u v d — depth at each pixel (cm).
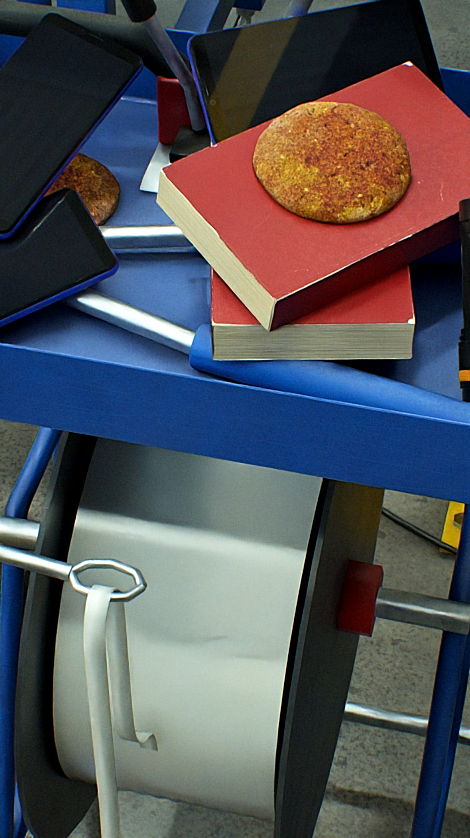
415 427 89.8
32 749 116.6
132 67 106.5
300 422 91.6
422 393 94.7
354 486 121.3
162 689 114.7
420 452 91.0
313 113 98.8
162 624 113.5
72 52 107.0
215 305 95.7
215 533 113.3
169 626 113.4
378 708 160.1
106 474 115.4
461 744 170.1
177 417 93.6
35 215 103.2
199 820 164.3
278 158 96.4
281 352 96.1
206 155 97.8
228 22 256.0
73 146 104.0
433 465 91.4
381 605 126.6
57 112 105.1
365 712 159.7
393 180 96.5
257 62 105.6
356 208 95.2
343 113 98.9
